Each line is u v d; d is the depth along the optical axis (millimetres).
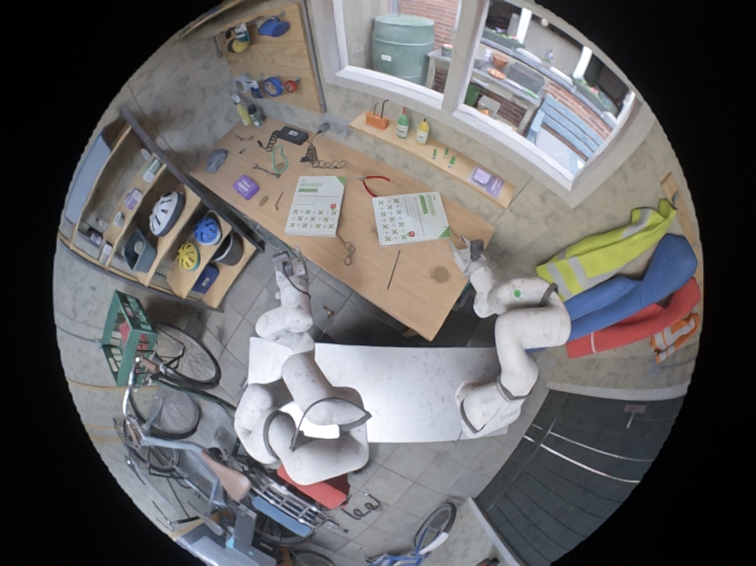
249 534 703
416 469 1536
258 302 1823
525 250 977
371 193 1018
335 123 910
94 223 559
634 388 716
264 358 900
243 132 1152
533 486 1023
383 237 948
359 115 798
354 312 1803
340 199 993
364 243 978
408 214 975
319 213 980
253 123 1167
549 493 841
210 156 1027
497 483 1370
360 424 487
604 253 532
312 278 1861
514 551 575
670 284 314
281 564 729
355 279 947
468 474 1508
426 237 953
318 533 1363
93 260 632
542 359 1701
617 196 436
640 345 745
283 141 1116
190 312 1772
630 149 278
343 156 1079
